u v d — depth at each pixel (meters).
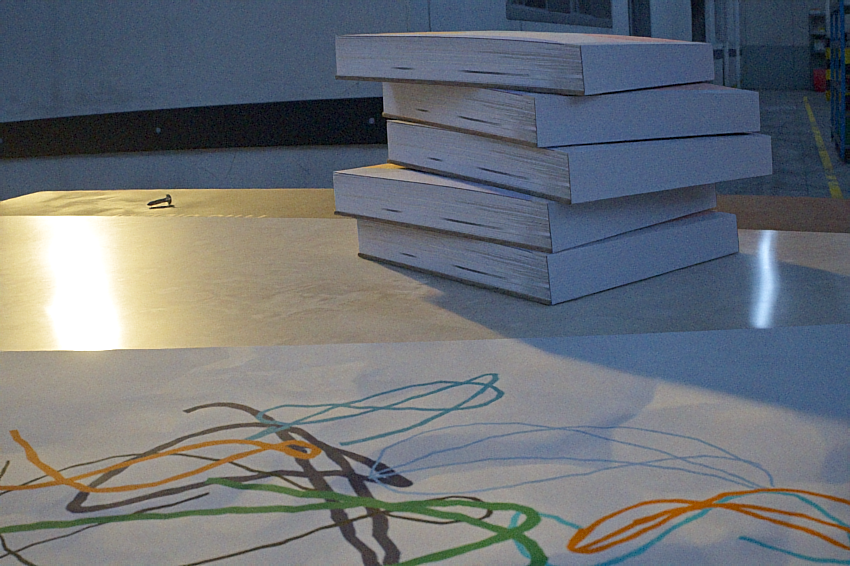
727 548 0.137
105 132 3.120
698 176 0.302
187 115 2.970
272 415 0.204
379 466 0.176
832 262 0.316
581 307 0.278
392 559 0.142
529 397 0.207
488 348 0.243
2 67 3.283
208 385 0.225
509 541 0.145
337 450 0.184
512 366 0.228
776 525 0.142
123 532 0.152
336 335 0.263
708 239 0.326
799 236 0.361
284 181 2.921
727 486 0.158
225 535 0.151
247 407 0.209
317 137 2.807
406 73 0.318
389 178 0.329
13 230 0.485
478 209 0.299
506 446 0.182
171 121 3.000
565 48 0.275
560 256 0.282
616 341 0.242
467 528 0.150
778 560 0.132
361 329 0.268
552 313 0.273
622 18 5.748
